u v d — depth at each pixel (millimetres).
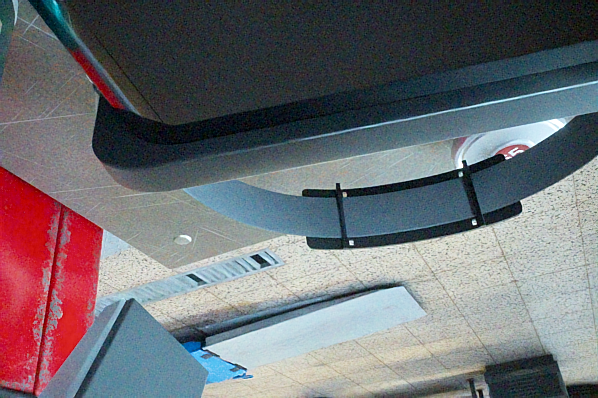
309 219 306
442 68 162
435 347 3487
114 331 90
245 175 185
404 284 2684
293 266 2454
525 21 149
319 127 174
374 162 387
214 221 437
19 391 377
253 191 302
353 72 161
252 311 2836
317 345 3111
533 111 168
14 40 283
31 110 324
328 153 179
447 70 163
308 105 171
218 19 141
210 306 2751
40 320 409
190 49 149
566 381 4350
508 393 3710
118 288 2521
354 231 304
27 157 359
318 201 314
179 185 188
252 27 144
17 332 388
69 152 357
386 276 2598
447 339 3377
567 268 2649
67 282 441
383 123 170
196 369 101
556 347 3635
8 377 373
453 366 3844
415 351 3527
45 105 322
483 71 164
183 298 2654
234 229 448
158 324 98
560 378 3619
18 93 313
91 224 484
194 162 179
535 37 154
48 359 404
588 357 3859
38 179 378
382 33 149
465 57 159
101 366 85
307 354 3443
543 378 3660
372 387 4156
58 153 357
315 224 305
